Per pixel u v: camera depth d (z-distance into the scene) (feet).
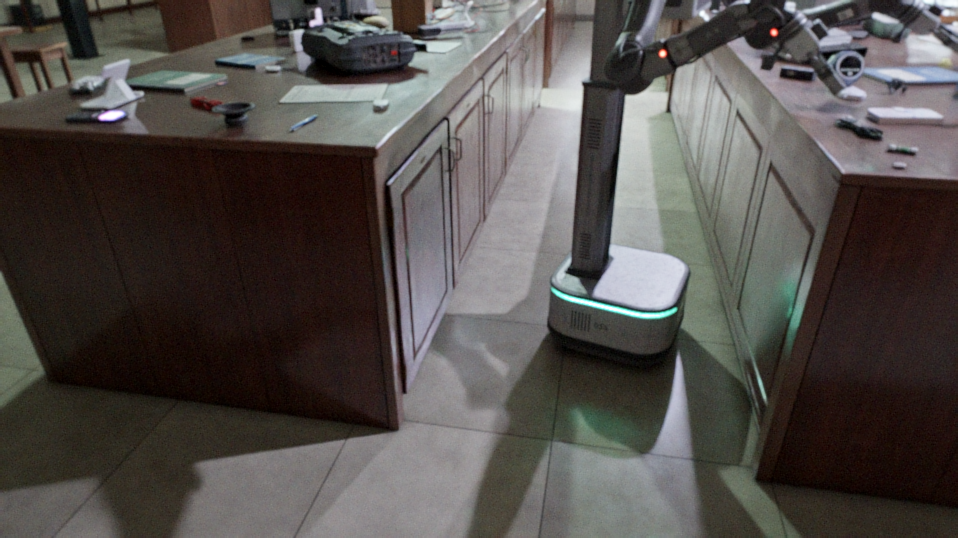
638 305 6.538
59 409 6.496
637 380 6.799
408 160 5.654
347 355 5.816
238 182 5.148
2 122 5.435
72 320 6.337
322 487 5.550
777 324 5.516
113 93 6.065
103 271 5.928
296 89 6.375
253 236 5.380
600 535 5.080
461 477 5.632
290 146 4.848
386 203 5.213
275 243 5.368
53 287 6.166
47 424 6.301
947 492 5.205
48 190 5.591
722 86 9.194
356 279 5.378
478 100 8.484
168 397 6.607
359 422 6.209
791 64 7.242
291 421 6.297
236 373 6.227
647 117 16.024
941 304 4.451
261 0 27.170
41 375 6.998
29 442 6.082
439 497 5.437
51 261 6.002
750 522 5.173
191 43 24.648
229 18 25.008
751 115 7.185
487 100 9.073
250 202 5.218
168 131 5.132
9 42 28.168
